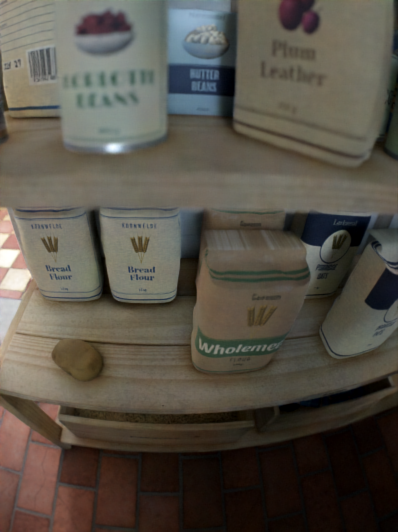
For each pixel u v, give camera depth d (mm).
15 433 597
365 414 522
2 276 1199
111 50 123
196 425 451
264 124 176
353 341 324
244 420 463
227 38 223
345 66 116
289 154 162
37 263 421
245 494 470
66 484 491
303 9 118
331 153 146
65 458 559
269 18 137
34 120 268
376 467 435
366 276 298
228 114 267
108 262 431
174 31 220
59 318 443
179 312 464
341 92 125
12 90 273
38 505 417
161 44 137
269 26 140
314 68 133
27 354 374
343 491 407
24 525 355
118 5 110
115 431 462
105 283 523
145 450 521
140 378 355
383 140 248
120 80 133
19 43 234
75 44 122
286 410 561
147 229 389
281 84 155
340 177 132
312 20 117
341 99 127
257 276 269
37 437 602
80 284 450
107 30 117
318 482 455
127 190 134
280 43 140
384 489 364
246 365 342
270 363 368
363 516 320
